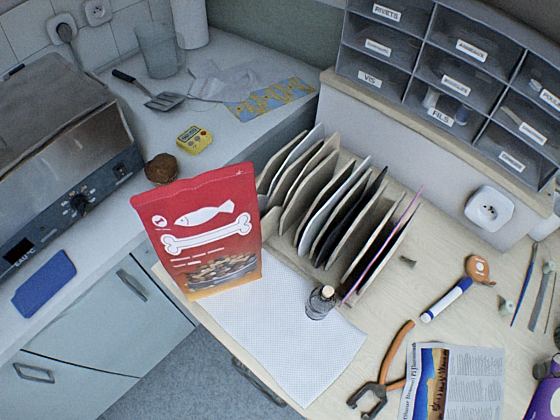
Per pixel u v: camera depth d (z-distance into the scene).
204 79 0.786
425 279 0.494
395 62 0.488
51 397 0.618
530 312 0.432
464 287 0.461
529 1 0.351
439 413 0.357
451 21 0.477
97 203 0.579
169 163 0.569
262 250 0.537
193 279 0.407
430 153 0.521
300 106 0.741
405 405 0.373
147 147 0.667
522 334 0.411
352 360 0.423
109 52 0.859
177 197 0.310
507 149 0.459
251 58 0.885
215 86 0.770
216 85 0.771
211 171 0.307
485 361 0.395
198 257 0.364
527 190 0.409
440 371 0.396
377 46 0.483
